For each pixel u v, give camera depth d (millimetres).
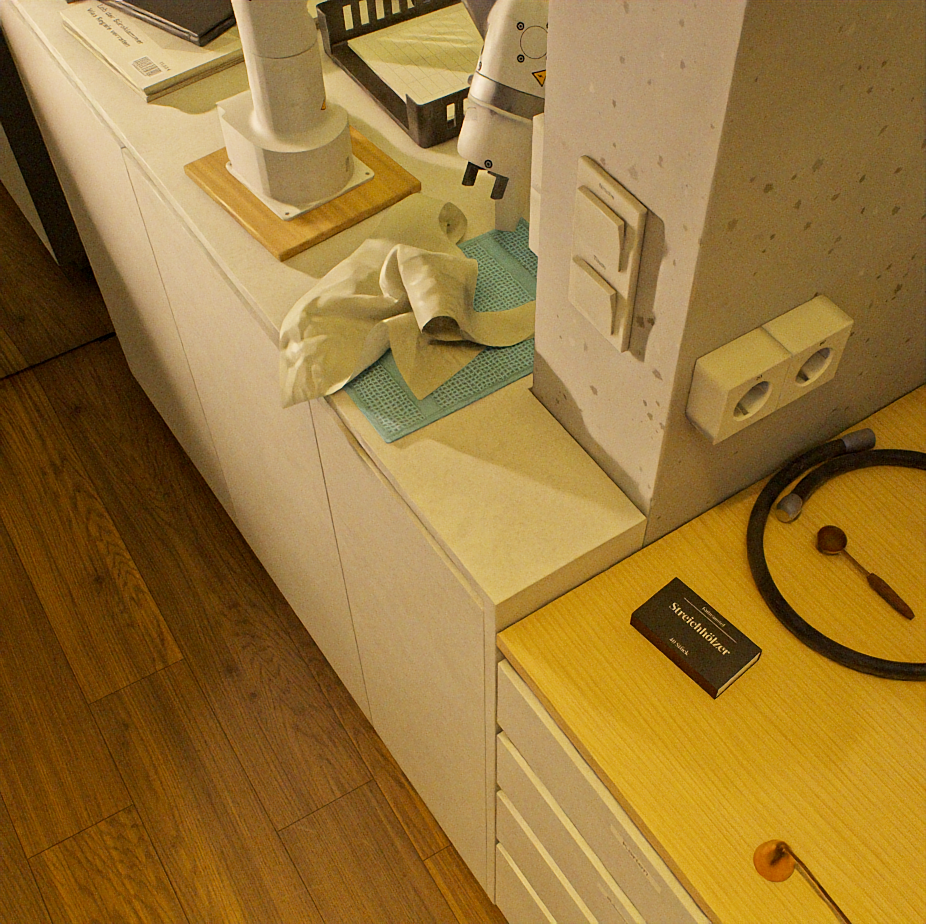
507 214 1308
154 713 2033
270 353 1307
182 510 2281
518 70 1013
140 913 1837
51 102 1699
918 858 977
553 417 1177
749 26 693
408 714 1638
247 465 1769
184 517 2272
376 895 1866
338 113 1303
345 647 1809
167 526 2259
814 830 988
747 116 755
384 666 1618
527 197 1368
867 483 1203
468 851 1756
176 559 2216
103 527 2252
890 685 1069
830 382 1137
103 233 1862
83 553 2216
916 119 882
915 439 1239
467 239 1322
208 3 1496
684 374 951
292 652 2111
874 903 954
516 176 1072
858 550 1154
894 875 968
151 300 1786
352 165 1344
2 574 2184
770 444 1158
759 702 1055
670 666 1073
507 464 1140
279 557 1929
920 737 1041
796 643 1091
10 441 2364
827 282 985
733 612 1108
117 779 1962
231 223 1324
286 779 1972
